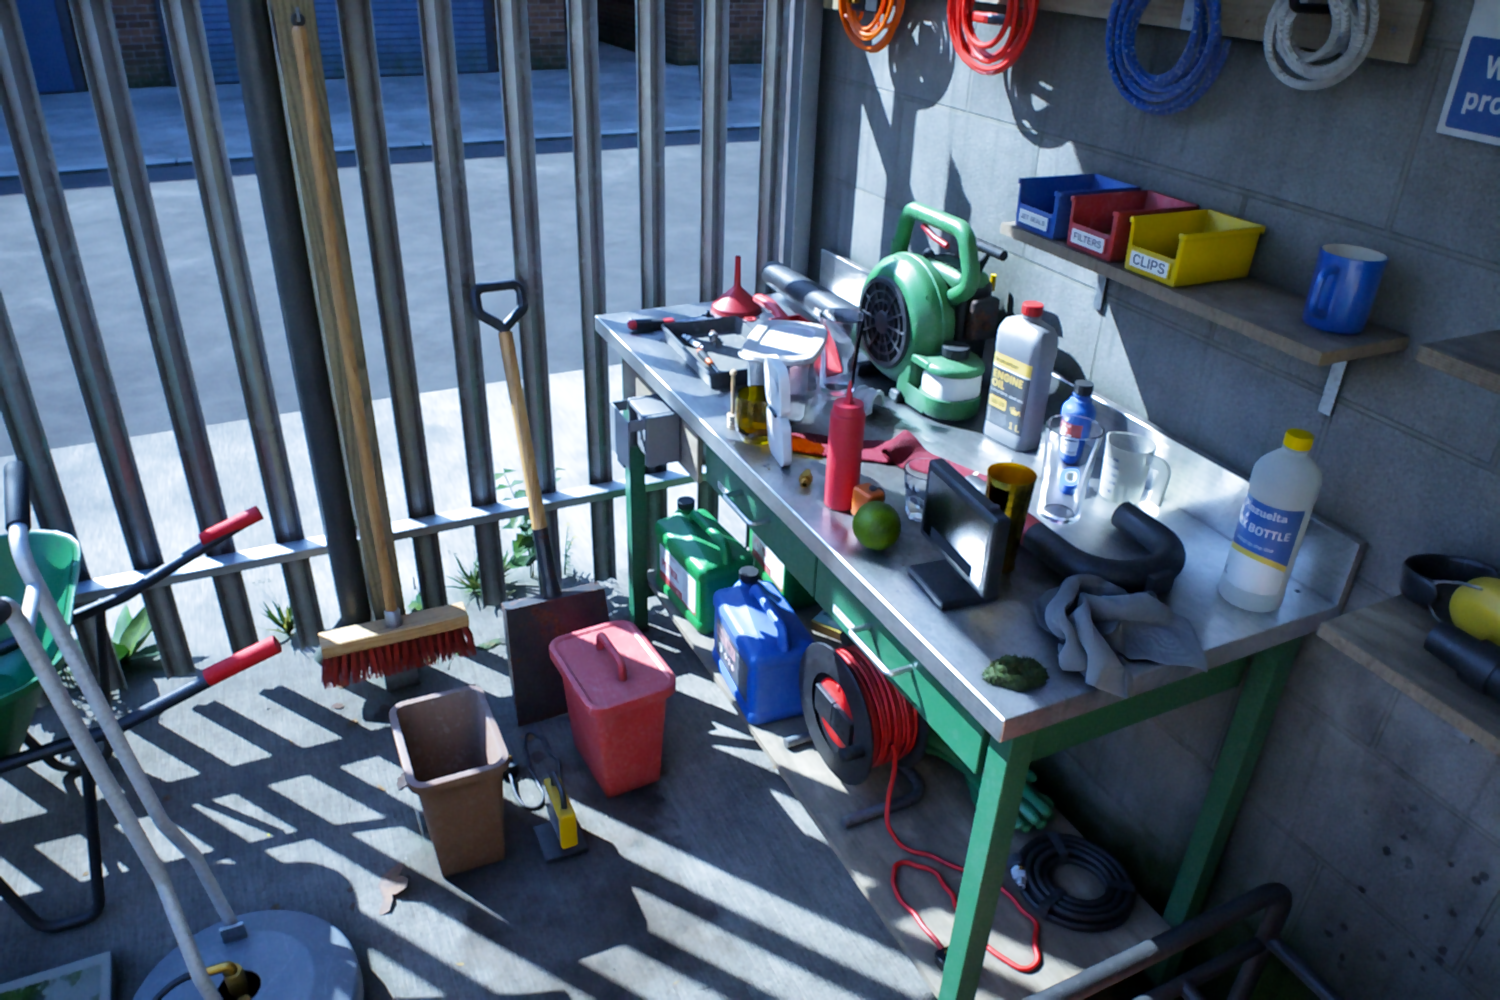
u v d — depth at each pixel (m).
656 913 1.982
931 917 1.802
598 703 2.083
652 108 2.321
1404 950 1.447
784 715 2.232
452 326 2.348
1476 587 1.125
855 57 2.289
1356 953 1.524
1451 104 1.176
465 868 2.046
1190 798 1.788
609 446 2.672
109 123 1.888
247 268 2.105
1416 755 1.380
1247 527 1.375
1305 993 1.627
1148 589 1.422
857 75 2.296
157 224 1.992
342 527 2.282
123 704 2.442
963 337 1.964
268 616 2.644
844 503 1.608
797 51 2.363
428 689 2.535
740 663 2.223
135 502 2.224
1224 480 1.569
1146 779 1.882
